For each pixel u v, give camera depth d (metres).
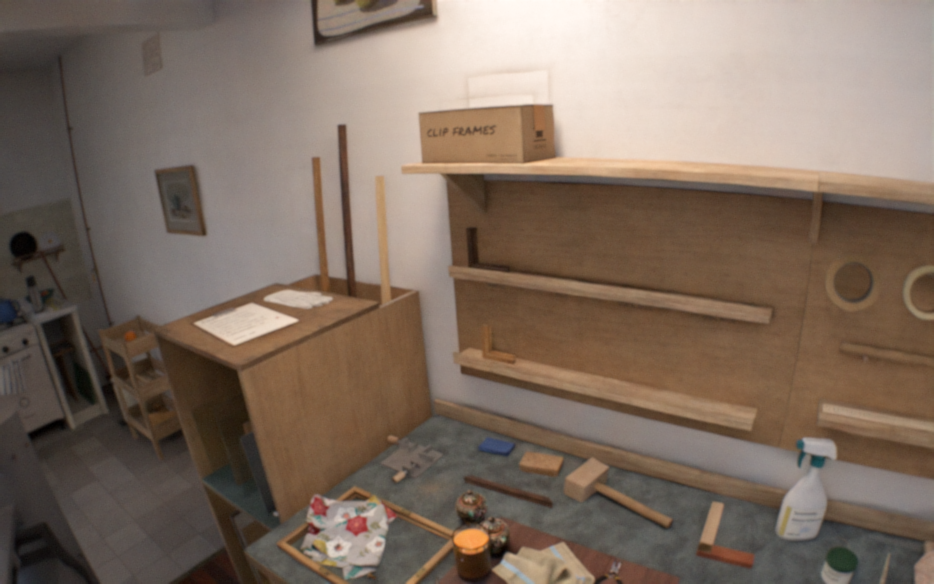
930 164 0.842
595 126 1.229
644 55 1.105
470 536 1.109
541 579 1.045
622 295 1.239
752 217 1.077
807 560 1.035
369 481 1.461
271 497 1.482
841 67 0.884
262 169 1.988
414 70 1.457
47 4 1.348
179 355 1.521
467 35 1.329
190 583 2.091
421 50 1.421
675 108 1.110
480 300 1.570
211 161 2.186
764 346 1.148
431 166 1.287
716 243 1.142
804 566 1.021
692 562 1.092
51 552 1.201
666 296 1.176
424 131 1.295
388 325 1.591
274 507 1.491
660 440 1.401
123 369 3.130
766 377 1.166
